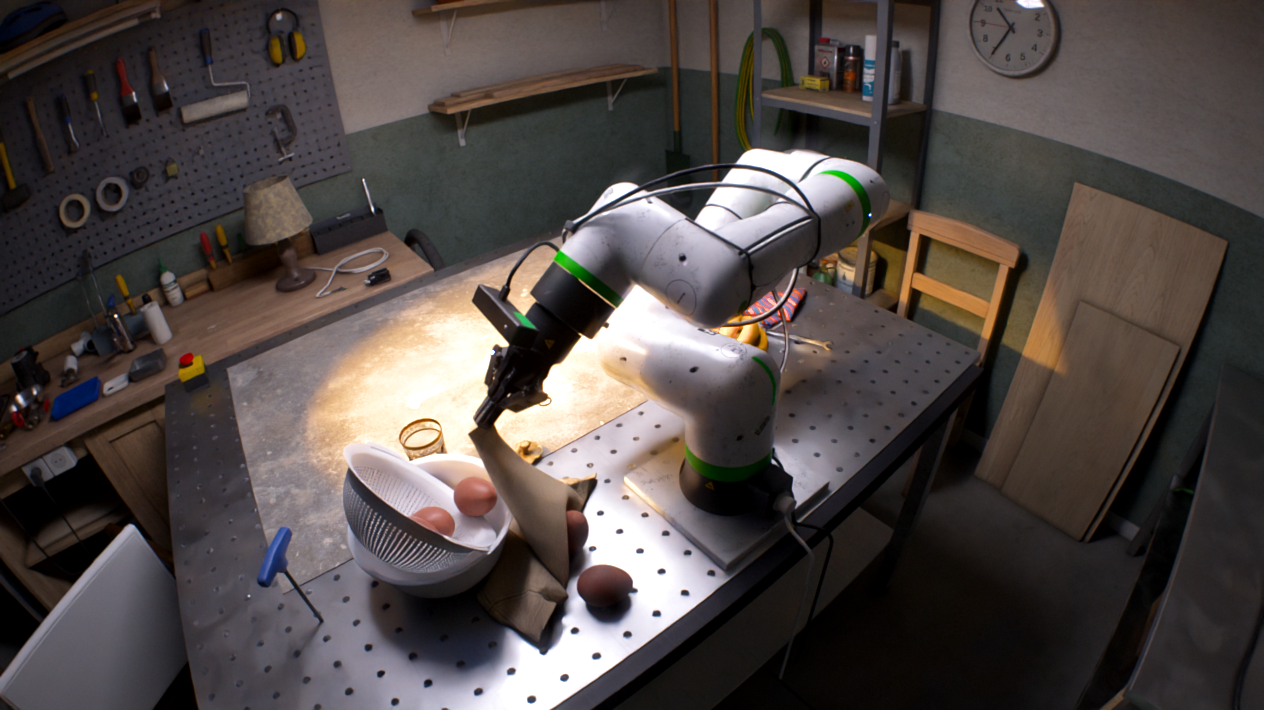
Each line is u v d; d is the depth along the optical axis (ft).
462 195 7.942
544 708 2.163
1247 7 2.682
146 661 3.348
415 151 7.247
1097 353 5.080
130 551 3.245
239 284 6.089
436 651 2.391
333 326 4.906
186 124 5.265
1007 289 6.004
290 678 2.236
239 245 6.295
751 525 2.831
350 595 2.639
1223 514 2.725
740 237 2.242
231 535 2.951
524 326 2.144
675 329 2.812
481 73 7.314
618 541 2.882
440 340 4.572
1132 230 4.501
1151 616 3.403
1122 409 4.957
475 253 8.462
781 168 3.229
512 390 2.441
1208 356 4.218
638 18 8.349
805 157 3.157
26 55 3.422
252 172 6.049
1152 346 4.560
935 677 4.688
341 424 3.761
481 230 8.363
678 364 2.693
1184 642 2.135
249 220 5.211
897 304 7.357
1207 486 2.950
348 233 6.636
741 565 2.705
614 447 3.457
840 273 7.284
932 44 5.508
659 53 8.868
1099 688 3.128
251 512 3.120
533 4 7.281
